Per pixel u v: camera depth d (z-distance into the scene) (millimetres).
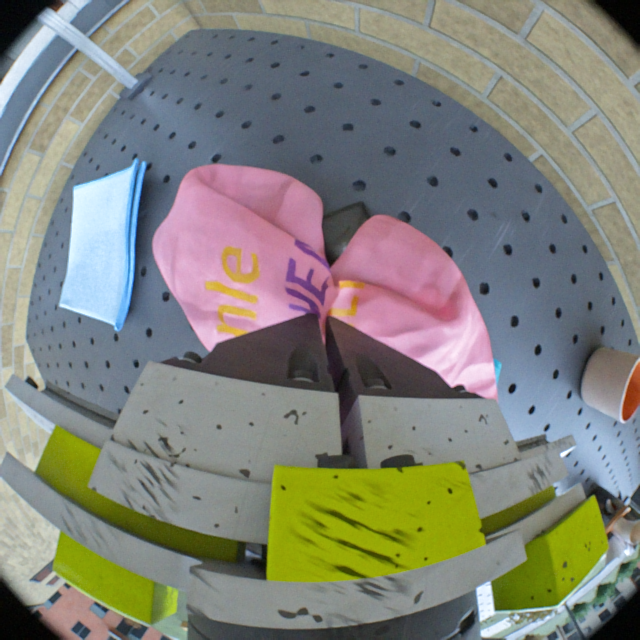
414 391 59
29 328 295
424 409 51
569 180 207
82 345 262
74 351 266
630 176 97
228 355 59
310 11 198
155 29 214
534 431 203
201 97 213
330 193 210
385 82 191
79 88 197
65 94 174
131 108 226
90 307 236
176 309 234
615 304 175
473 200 195
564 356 194
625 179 108
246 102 209
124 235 208
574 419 195
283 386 52
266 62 201
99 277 237
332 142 205
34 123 151
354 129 201
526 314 197
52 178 315
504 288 199
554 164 212
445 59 192
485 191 193
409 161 199
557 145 180
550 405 199
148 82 219
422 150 196
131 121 227
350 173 206
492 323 203
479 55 148
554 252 189
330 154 206
